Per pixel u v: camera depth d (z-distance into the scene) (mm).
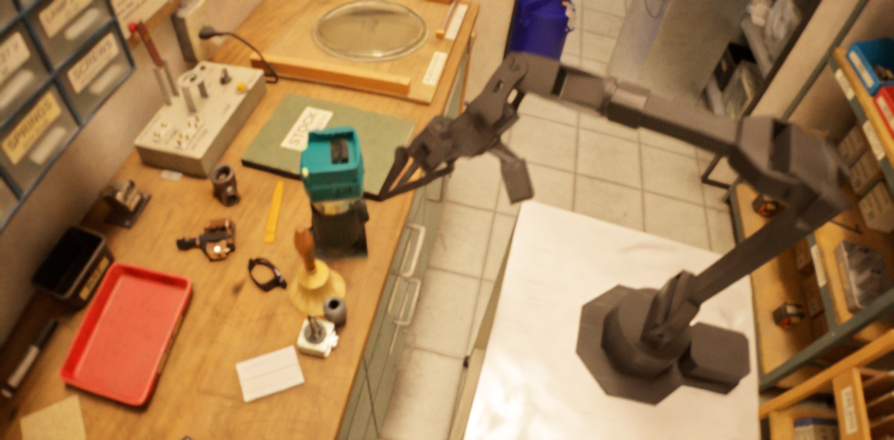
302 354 658
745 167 426
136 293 672
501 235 1931
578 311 808
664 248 904
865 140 1547
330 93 972
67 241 665
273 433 591
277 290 710
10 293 603
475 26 1861
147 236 736
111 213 745
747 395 742
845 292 1282
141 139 783
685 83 2433
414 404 1517
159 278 678
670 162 2291
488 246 1894
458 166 2117
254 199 801
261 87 927
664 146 2355
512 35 2425
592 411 710
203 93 848
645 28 2235
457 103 1451
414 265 923
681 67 2337
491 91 518
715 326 753
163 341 636
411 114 956
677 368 753
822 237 1418
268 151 841
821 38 1523
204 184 808
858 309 1224
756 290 1757
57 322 624
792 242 471
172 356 630
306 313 690
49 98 462
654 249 900
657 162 2279
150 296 673
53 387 574
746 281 879
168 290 682
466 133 549
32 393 562
